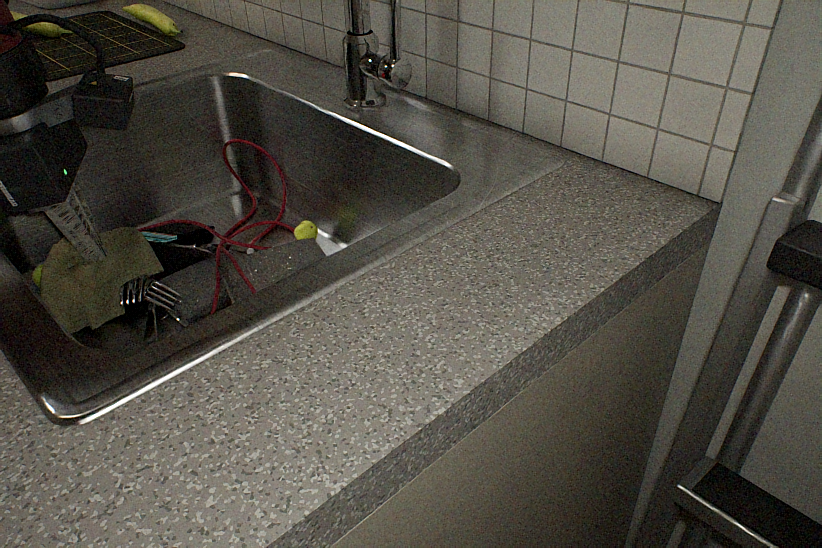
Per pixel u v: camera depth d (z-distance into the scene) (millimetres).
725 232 606
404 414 398
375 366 432
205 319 473
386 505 398
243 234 888
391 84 729
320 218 881
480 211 589
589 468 651
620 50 595
